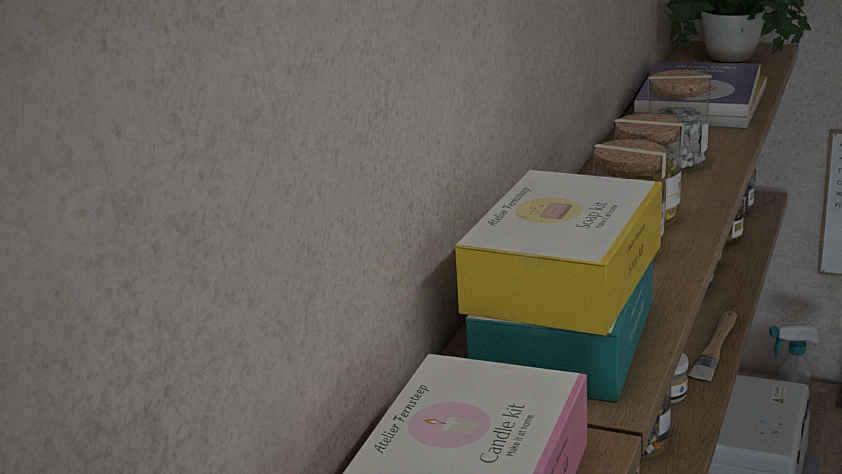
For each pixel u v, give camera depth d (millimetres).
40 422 573
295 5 772
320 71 815
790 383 2076
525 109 1286
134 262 632
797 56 2074
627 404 992
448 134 1067
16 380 553
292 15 770
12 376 550
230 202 720
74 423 598
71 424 596
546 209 1055
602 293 950
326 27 817
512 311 996
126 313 630
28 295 555
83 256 591
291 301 810
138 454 654
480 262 990
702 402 1530
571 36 1437
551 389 892
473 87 1118
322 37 813
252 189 744
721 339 1666
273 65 753
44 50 548
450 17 1042
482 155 1164
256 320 766
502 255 977
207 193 694
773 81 1868
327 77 826
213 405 726
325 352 869
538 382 903
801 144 2185
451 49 1052
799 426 1951
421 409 877
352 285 903
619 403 994
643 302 1102
